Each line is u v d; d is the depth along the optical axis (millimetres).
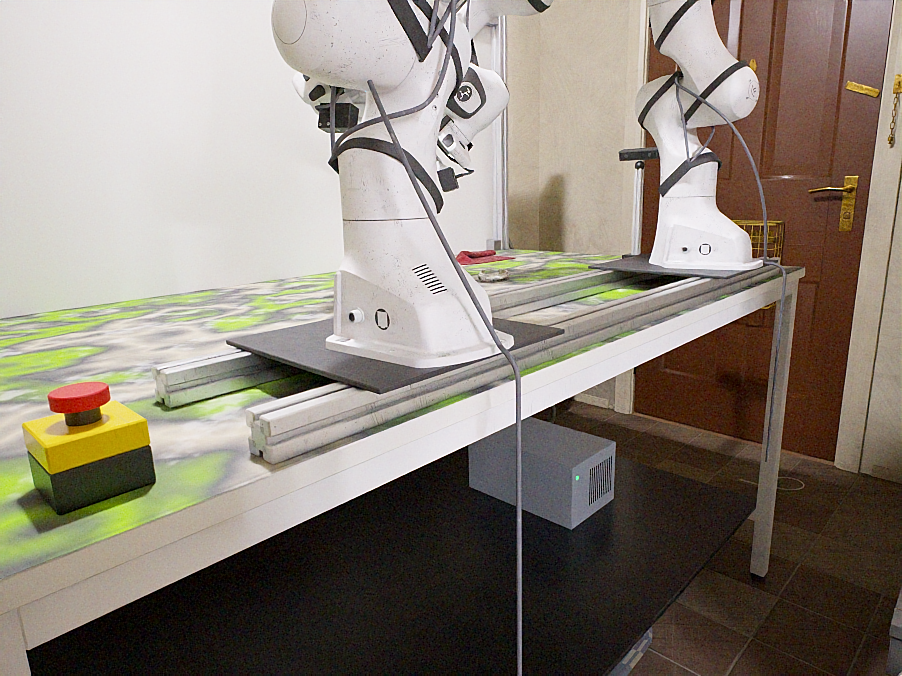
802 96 2252
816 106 2227
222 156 1420
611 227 2875
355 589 1374
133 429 460
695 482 1816
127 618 1301
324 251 1659
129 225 1297
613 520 1624
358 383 564
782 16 2252
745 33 2341
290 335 755
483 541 1545
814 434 2438
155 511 435
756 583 1714
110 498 456
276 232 1548
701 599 1653
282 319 1079
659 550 1487
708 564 1804
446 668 1141
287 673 1140
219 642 1224
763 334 2506
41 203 1178
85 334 1005
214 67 1378
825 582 1709
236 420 605
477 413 666
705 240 1224
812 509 2086
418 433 603
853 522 2000
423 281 635
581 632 1223
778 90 2304
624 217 2800
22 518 431
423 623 1261
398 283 636
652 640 1511
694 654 1463
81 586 406
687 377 2767
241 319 1089
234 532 482
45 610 392
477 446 1770
